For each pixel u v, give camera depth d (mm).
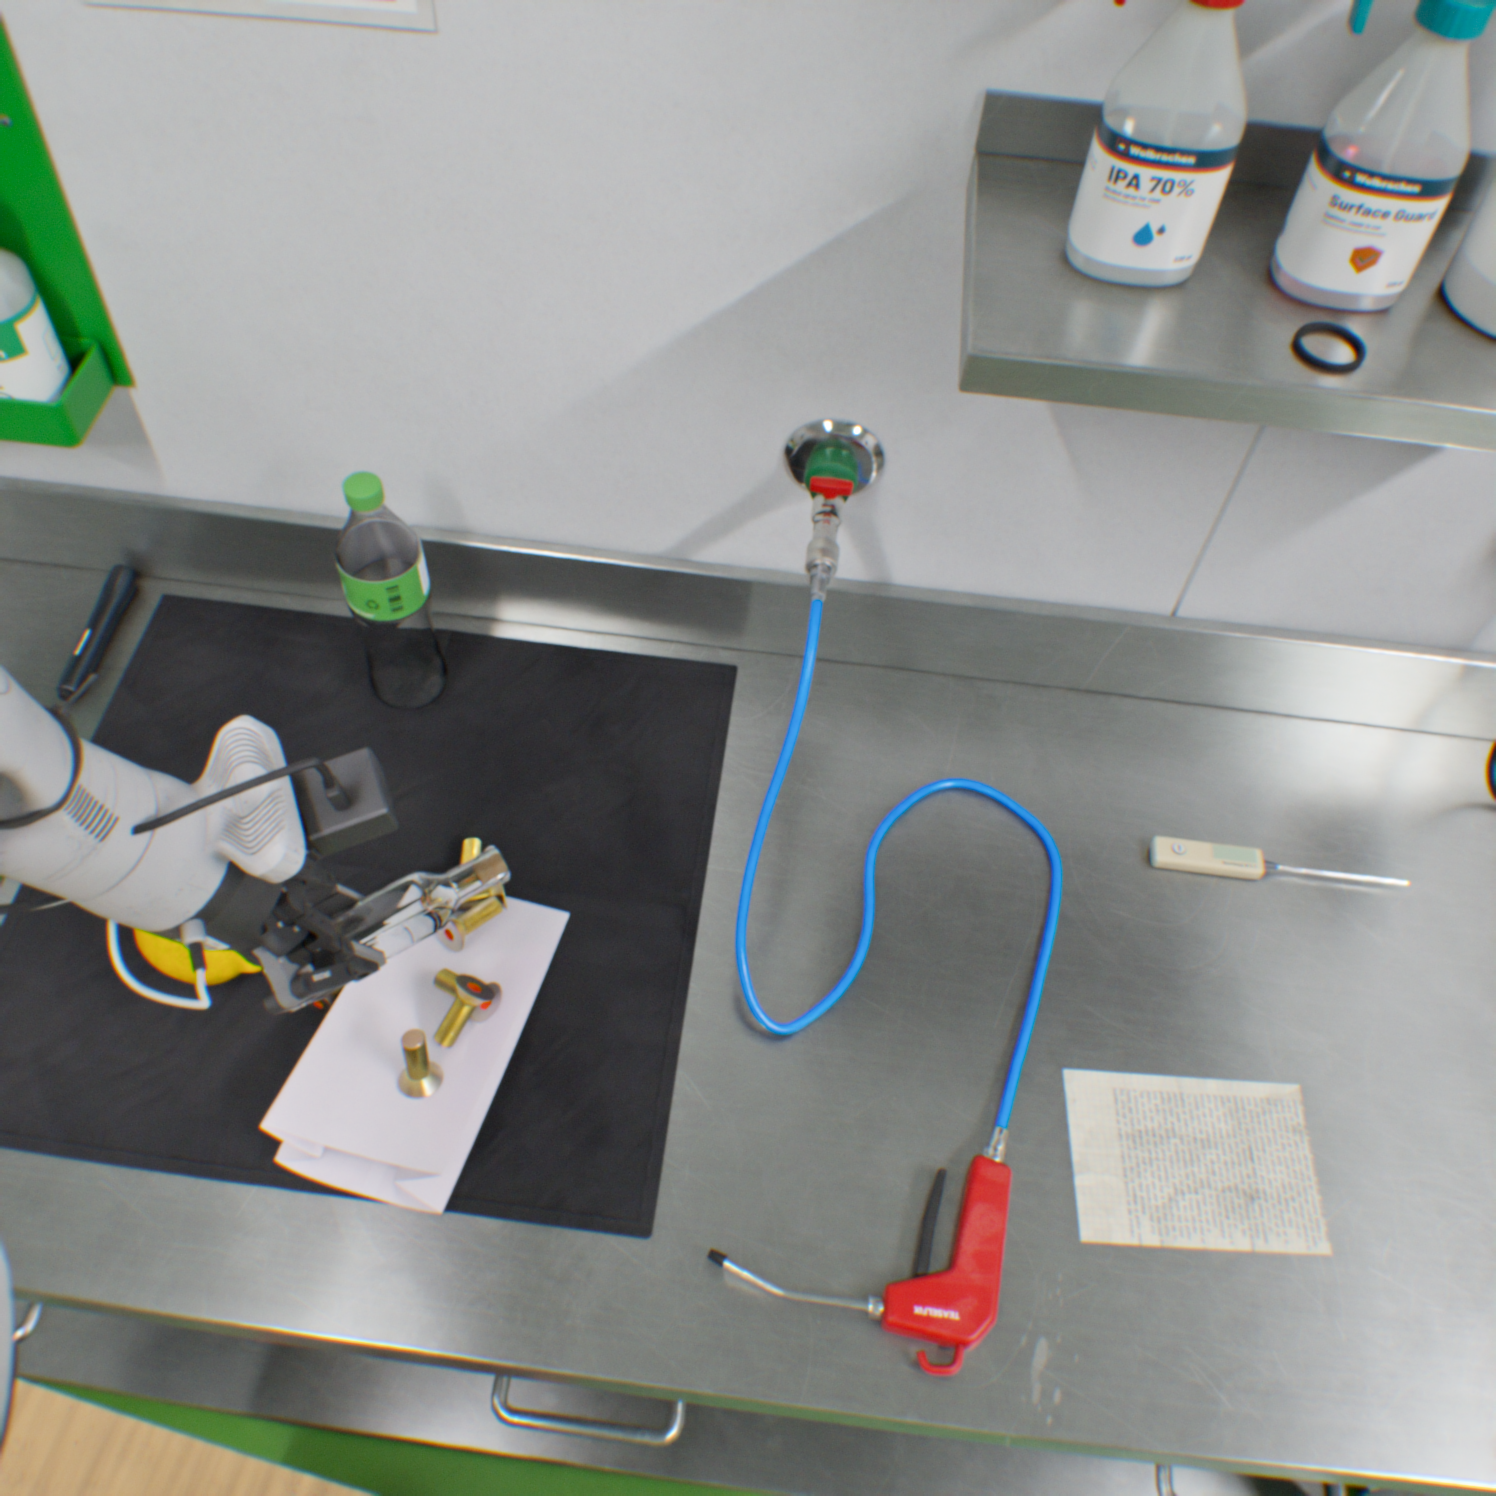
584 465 1125
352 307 1026
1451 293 785
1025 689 1248
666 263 961
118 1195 947
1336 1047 1052
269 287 1020
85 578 1277
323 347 1060
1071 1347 916
